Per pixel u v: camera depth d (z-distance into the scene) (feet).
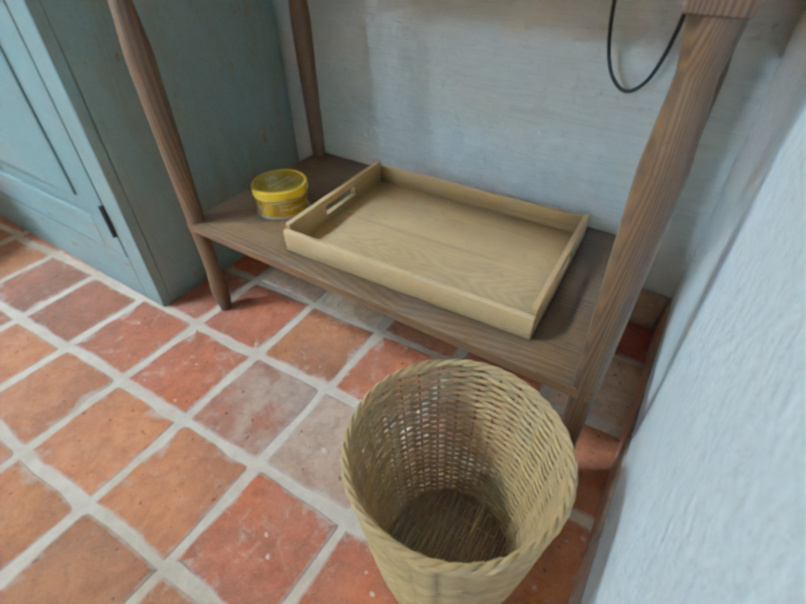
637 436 1.996
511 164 3.088
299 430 2.592
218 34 3.024
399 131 3.427
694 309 1.734
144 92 2.369
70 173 2.943
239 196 3.152
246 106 3.391
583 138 2.751
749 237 1.201
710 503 0.705
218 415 2.670
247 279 3.634
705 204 2.594
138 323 3.251
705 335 1.268
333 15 3.195
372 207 2.995
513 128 2.945
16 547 2.129
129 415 2.673
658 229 1.381
